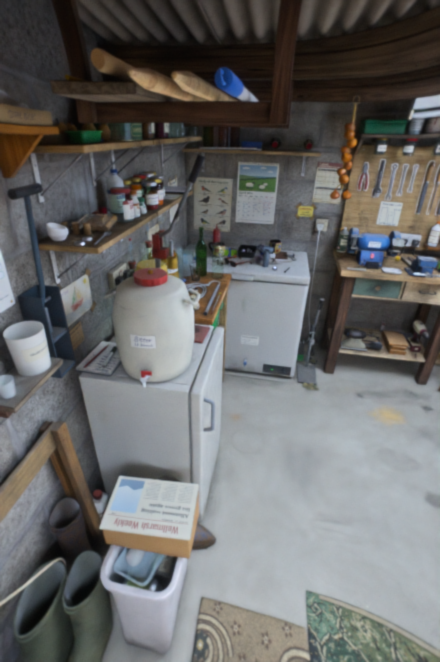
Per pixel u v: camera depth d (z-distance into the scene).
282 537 1.626
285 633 1.324
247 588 1.437
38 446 1.140
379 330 2.915
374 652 1.323
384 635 1.356
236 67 1.282
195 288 2.004
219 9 1.084
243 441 2.140
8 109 0.731
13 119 0.743
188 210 2.804
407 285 2.297
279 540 1.614
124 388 1.314
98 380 1.319
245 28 1.202
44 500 1.284
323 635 1.330
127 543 1.140
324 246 2.738
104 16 1.153
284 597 1.413
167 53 1.304
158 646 1.255
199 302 1.871
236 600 1.401
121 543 1.146
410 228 2.498
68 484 1.360
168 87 0.542
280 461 2.014
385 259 2.490
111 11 1.084
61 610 1.144
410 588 1.476
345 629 1.349
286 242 2.779
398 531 1.655
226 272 2.333
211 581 1.457
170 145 2.248
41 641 1.107
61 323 1.175
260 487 1.864
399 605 1.429
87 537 1.536
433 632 1.397
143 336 1.178
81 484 1.359
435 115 1.846
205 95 0.596
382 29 1.179
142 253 1.989
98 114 0.735
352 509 1.751
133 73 0.438
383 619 1.387
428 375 2.589
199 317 1.721
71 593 1.168
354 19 1.131
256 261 2.452
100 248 1.052
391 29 1.177
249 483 1.885
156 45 1.375
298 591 1.432
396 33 1.179
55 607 1.103
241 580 1.462
